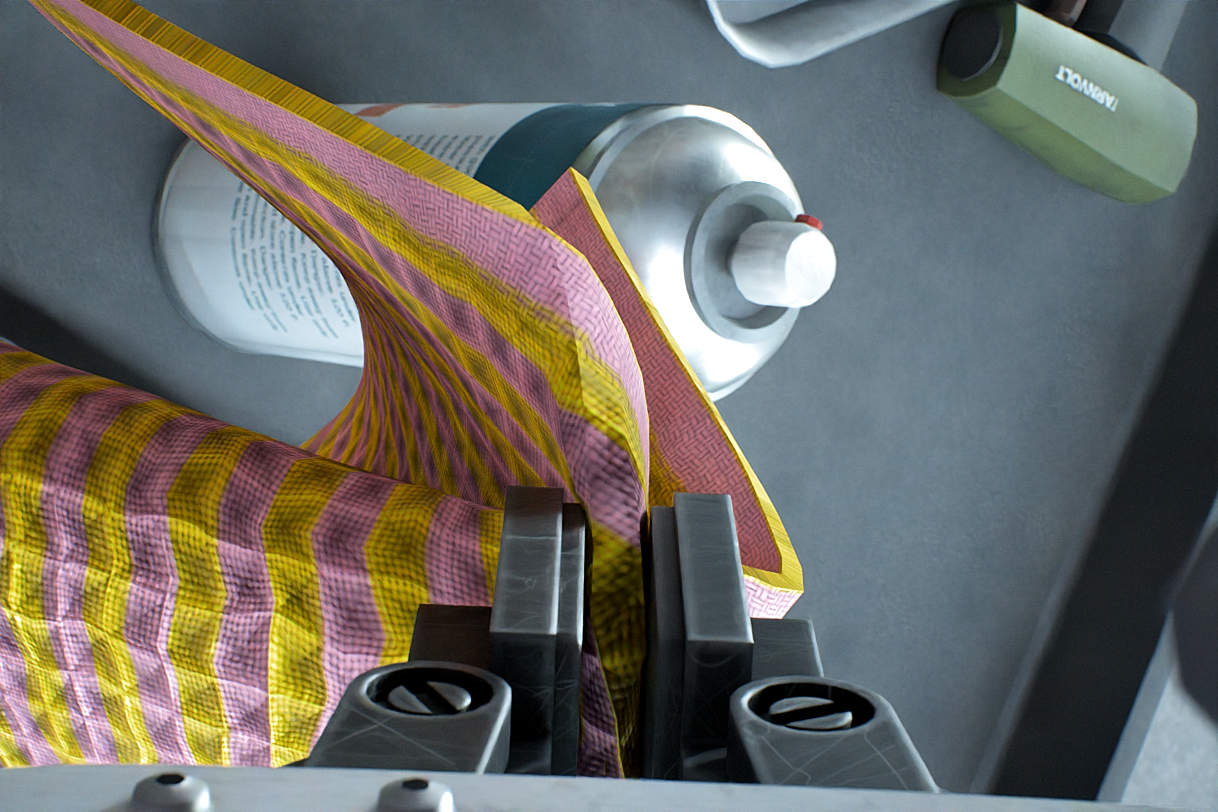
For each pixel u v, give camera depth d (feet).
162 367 2.129
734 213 1.695
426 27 2.267
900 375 2.695
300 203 0.861
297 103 0.797
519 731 0.626
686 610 0.640
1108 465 2.923
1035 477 2.849
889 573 2.713
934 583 2.759
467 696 0.604
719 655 0.621
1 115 2.015
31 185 2.037
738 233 1.699
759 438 2.573
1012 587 2.841
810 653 0.687
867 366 2.662
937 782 2.793
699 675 0.622
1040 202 2.811
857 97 2.616
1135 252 2.923
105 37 0.877
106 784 0.489
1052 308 2.840
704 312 1.669
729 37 2.362
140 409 0.906
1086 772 2.754
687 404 0.879
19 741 0.983
